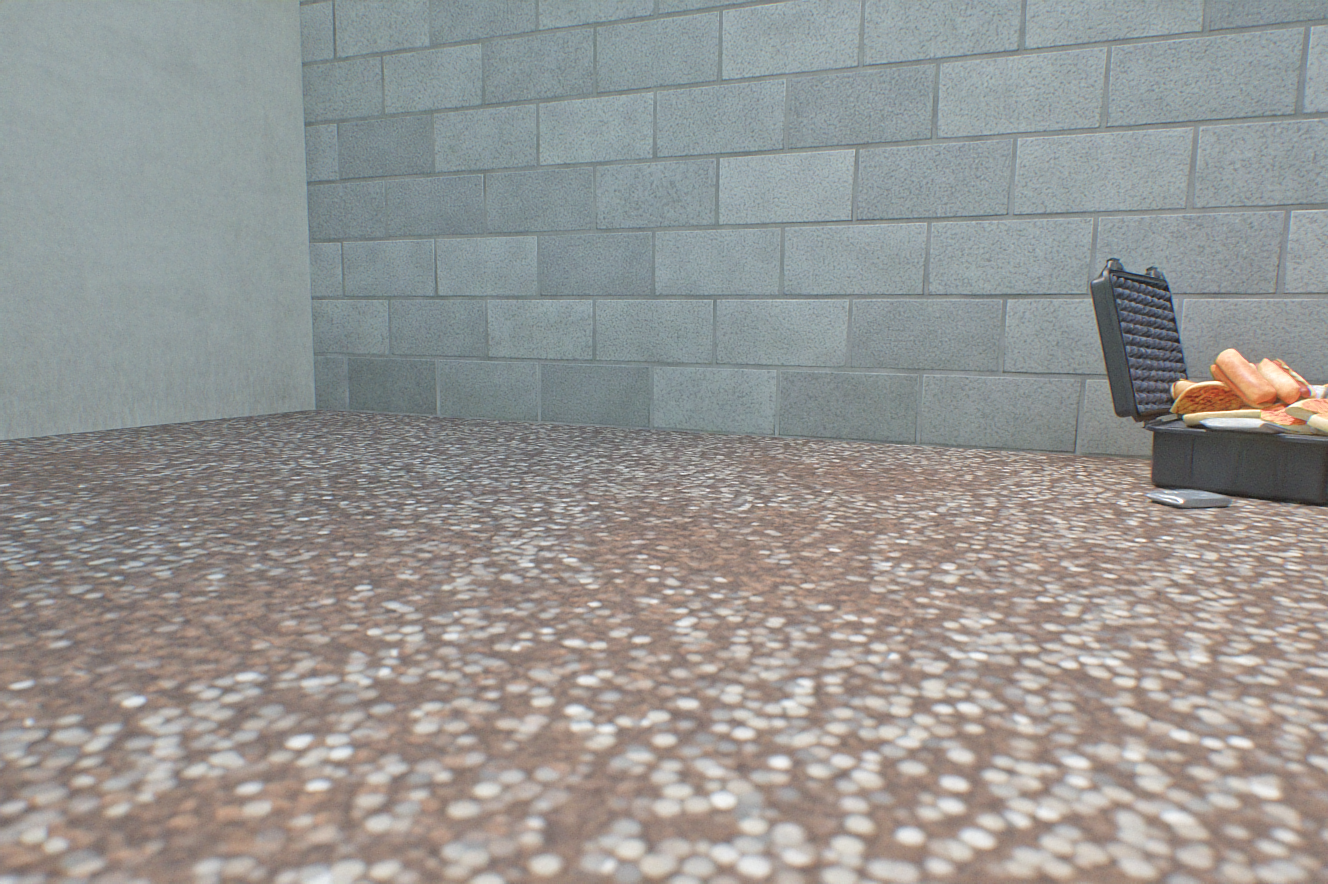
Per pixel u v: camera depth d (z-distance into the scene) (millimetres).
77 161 2411
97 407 2508
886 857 511
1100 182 2189
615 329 2752
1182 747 654
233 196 2878
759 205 2528
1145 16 2111
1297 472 1627
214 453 2095
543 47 2732
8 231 2263
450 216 2937
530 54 2752
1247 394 1777
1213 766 625
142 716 681
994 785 595
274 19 2982
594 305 2772
